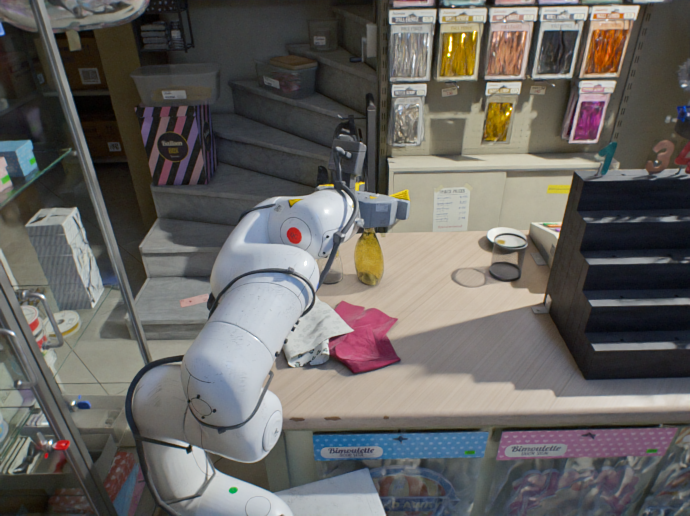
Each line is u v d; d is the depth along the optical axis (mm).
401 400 963
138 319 1444
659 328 991
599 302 970
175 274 2676
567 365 1030
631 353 957
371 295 1247
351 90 2480
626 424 979
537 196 2130
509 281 1283
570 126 1981
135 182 2952
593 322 982
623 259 981
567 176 2081
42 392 984
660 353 957
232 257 557
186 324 2421
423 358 1057
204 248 2566
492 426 980
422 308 1199
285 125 2836
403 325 1148
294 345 1071
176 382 541
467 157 2111
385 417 937
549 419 940
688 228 984
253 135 2804
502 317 1164
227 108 3160
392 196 763
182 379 467
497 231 1465
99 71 3942
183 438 531
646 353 957
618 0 1713
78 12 1065
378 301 1226
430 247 1432
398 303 1217
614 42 1780
